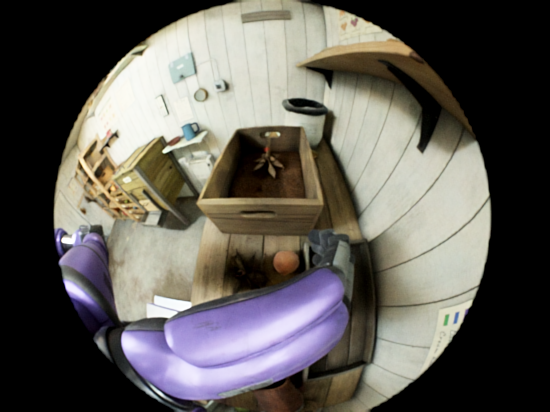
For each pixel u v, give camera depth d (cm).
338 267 8.7
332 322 6.5
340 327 6.6
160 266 121.9
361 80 24.5
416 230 19.0
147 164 78.8
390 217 29.5
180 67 35.6
